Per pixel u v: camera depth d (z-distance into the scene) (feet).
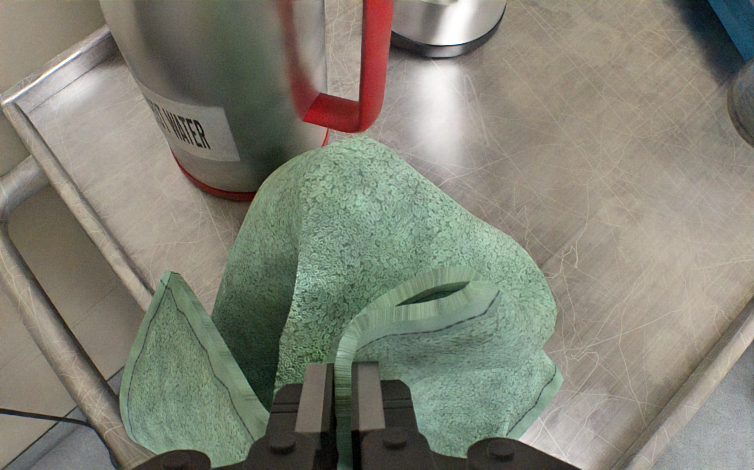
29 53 1.523
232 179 1.219
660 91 1.482
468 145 1.396
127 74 1.427
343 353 0.470
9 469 3.434
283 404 0.443
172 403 0.734
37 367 2.825
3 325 2.348
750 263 1.324
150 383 0.786
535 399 1.157
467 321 0.455
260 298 0.798
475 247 0.599
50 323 1.211
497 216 1.336
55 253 2.278
